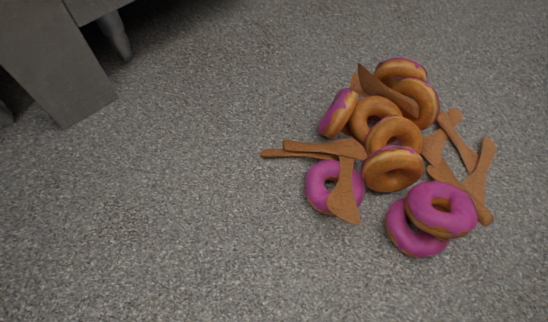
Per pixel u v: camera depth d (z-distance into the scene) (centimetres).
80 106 62.3
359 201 53.3
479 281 50.1
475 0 85.4
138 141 62.3
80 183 57.8
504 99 68.5
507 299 48.9
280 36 77.5
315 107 66.8
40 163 59.8
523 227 54.5
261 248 52.4
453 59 74.3
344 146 57.5
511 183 58.6
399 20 81.0
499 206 56.3
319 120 65.2
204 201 56.3
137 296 48.6
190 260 51.3
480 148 62.3
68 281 49.6
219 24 79.5
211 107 66.6
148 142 62.2
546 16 82.3
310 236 53.4
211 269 50.7
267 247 52.5
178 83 69.8
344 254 52.0
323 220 54.8
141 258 51.4
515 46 76.7
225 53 74.5
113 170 59.2
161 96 68.0
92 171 59.0
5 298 48.3
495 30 79.5
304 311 47.8
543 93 69.4
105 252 51.8
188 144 62.1
